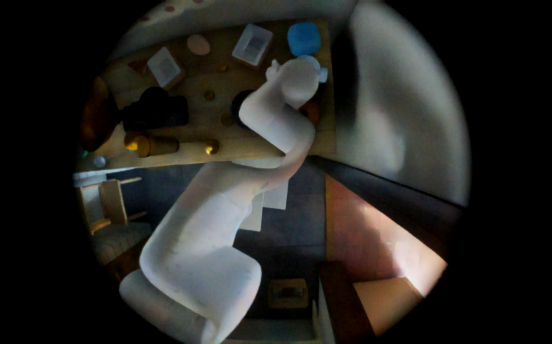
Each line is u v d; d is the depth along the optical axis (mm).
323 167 1097
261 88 285
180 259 167
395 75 336
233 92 560
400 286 1344
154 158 610
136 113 491
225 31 535
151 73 570
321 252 1520
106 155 625
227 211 205
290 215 1495
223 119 540
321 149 564
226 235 207
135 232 1405
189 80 565
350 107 614
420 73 262
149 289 207
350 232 1477
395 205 362
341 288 1200
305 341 1170
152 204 1582
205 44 505
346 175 681
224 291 165
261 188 248
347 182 674
